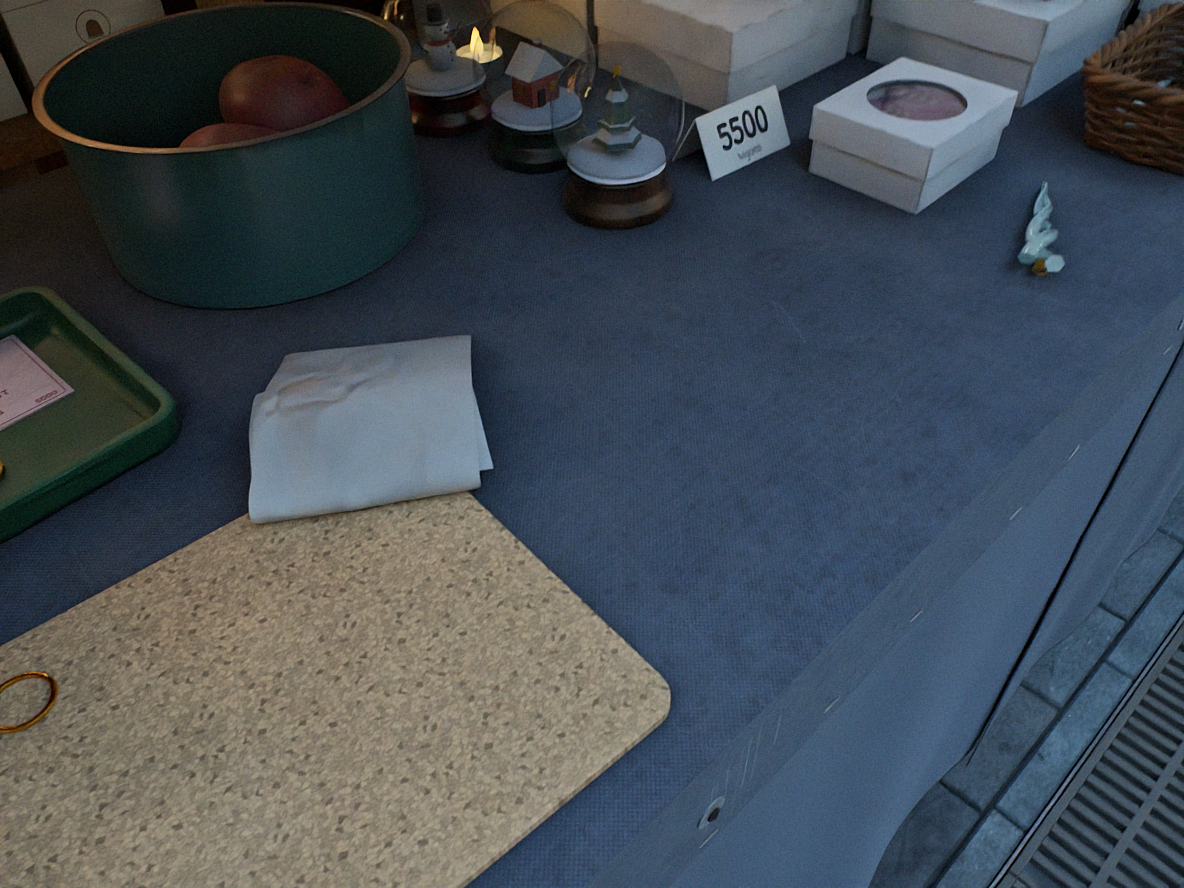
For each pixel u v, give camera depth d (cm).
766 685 34.3
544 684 34.0
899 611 41.4
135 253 50.5
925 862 117.3
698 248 55.2
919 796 113.4
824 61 72.6
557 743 32.4
